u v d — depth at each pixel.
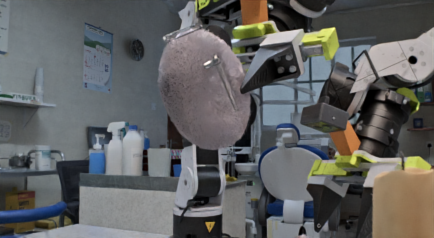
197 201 0.717
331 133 0.483
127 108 4.151
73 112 3.422
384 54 0.479
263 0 0.429
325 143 3.458
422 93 4.507
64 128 3.319
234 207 1.664
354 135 0.468
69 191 2.373
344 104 0.495
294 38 0.380
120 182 1.567
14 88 2.864
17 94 2.747
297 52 0.386
